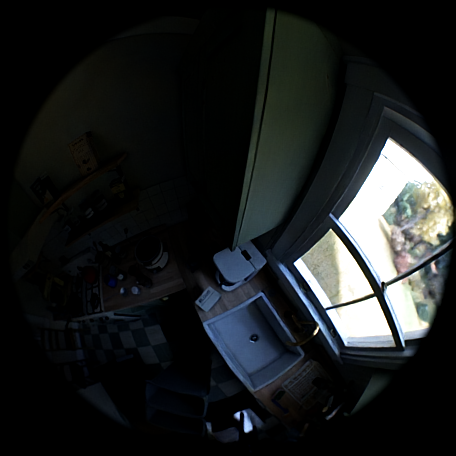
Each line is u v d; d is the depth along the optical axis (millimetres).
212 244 945
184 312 1328
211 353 971
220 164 322
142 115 343
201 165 453
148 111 344
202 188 549
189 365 677
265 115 136
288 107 129
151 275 799
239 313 874
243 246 668
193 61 123
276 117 144
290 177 310
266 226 485
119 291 641
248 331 764
